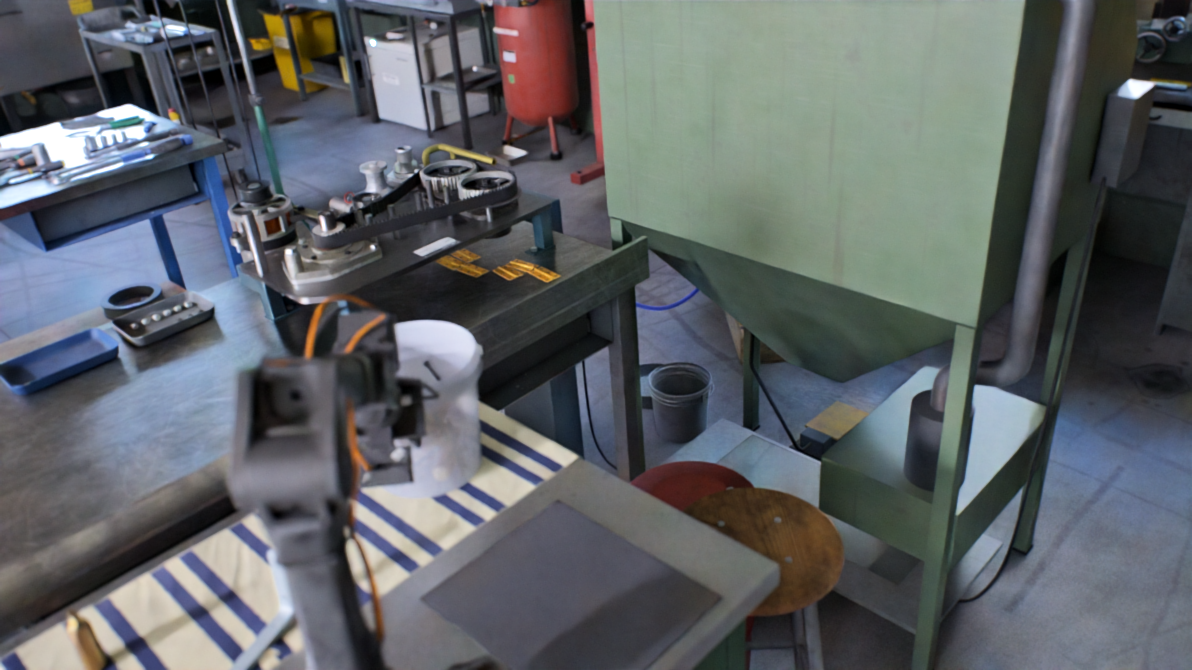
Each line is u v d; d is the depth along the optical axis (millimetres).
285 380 840
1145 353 3111
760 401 3026
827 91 1642
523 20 4812
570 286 1828
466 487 1398
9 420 1629
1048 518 2480
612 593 1192
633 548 1259
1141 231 3605
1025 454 2073
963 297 1621
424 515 1351
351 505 875
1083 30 1421
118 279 4175
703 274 2118
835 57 1605
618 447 2208
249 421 799
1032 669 2079
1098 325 3280
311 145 5631
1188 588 2247
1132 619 2179
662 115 1928
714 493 1762
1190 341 3154
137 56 6715
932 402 1876
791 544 1633
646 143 1990
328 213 1821
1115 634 2146
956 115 1500
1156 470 2613
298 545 811
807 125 1698
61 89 6187
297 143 5682
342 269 1786
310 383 840
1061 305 2048
